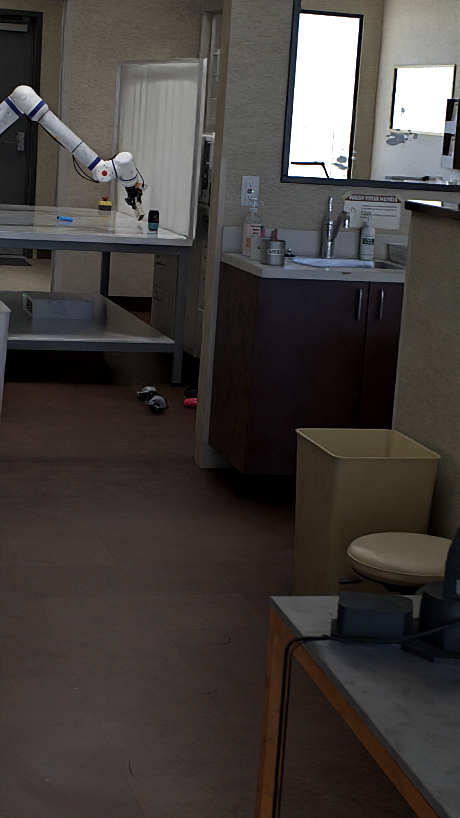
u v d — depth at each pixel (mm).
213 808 3182
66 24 10202
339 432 4494
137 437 6673
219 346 6026
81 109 10347
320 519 4261
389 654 2328
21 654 3984
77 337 7795
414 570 3764
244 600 4549
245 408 5684
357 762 3458
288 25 5924
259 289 5550
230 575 4784
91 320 8433
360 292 5622
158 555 4944
